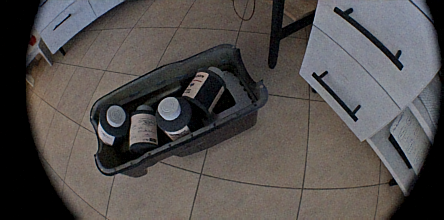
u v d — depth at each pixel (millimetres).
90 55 890
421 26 169
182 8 1021
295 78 704
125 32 958
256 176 519
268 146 570
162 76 523
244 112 421
